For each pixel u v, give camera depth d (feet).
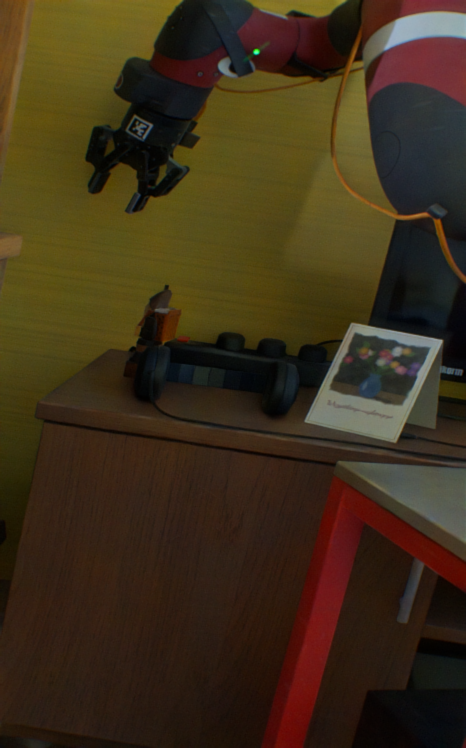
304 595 3.662
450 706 3.600
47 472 4.396
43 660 4.565
